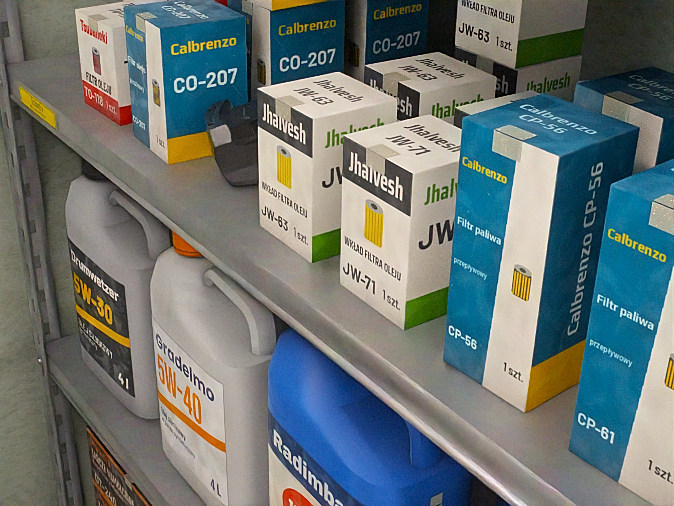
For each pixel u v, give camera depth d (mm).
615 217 494
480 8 819
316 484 838
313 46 948
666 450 511
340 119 713
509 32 798
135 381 1168
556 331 584
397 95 776
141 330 1130
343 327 677
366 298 702
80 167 1299
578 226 556
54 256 1328
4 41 1142
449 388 618
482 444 582
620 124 561
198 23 867
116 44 951
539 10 793
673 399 498
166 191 859
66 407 1396
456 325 623
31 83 1095
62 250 1332
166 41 857
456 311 619
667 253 476
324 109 714
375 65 805
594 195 555
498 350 599
